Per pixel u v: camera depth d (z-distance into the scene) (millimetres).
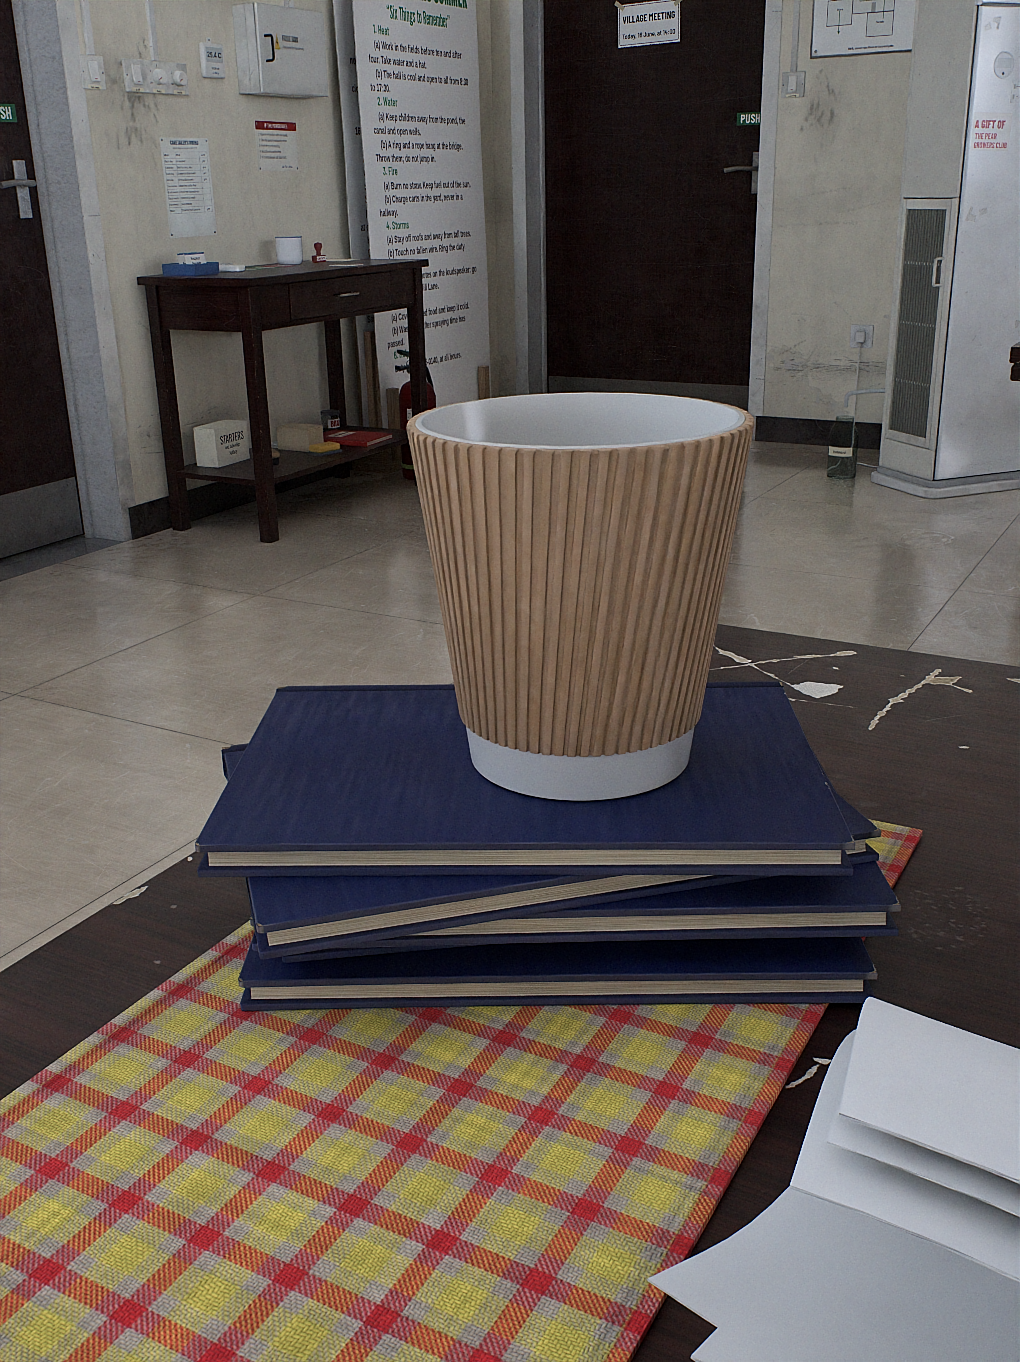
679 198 5290
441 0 4779
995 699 625
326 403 4745
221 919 453
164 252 3948
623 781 400
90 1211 320
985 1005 395
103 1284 299
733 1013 390
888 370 4391
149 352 3958
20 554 3882
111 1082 367
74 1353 281
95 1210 320
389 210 4680
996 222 4034
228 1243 309
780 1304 226
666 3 5074
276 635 3117
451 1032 384
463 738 451
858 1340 220
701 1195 320
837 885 394
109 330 3801
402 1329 285
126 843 2136
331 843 381
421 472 384
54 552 3895
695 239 5311
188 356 4104
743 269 5253
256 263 4308
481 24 5230
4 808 2270
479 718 406
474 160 5117
